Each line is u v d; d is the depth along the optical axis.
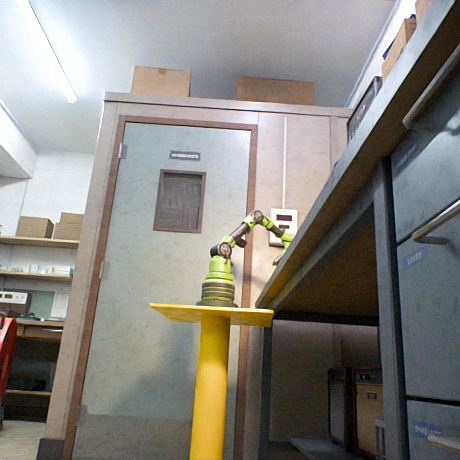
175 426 2.236
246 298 2.446
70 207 4.538
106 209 2.602
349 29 2.837
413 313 0.557
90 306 2.417
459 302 0.452
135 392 2.286
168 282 2.475
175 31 2.961
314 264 1.177
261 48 3.057
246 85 3.112
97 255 2.511
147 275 2.486
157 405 2.267
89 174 4.663
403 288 0.592
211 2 2.709
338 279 1.538
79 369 2.310
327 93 3.481
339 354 2.361
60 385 2.294
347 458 1.618
